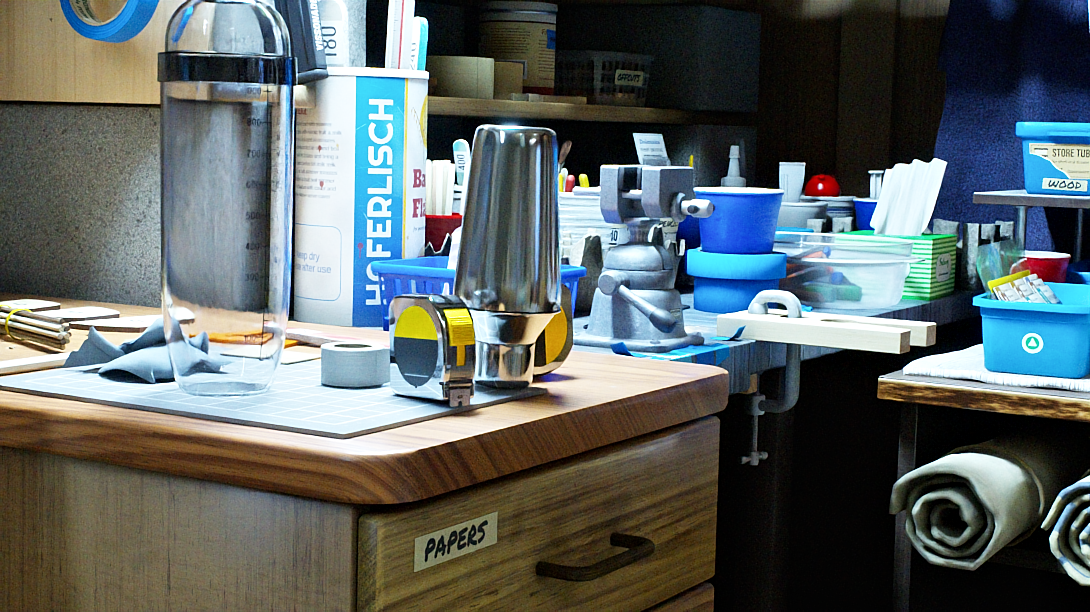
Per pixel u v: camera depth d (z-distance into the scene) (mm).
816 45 2618
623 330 1433
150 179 1583
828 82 2612
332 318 1535
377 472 913
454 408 1044
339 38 1512
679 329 1455
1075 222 2254
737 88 2420
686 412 1206
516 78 2080
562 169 1935
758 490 1783
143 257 1594
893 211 2032
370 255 1528
